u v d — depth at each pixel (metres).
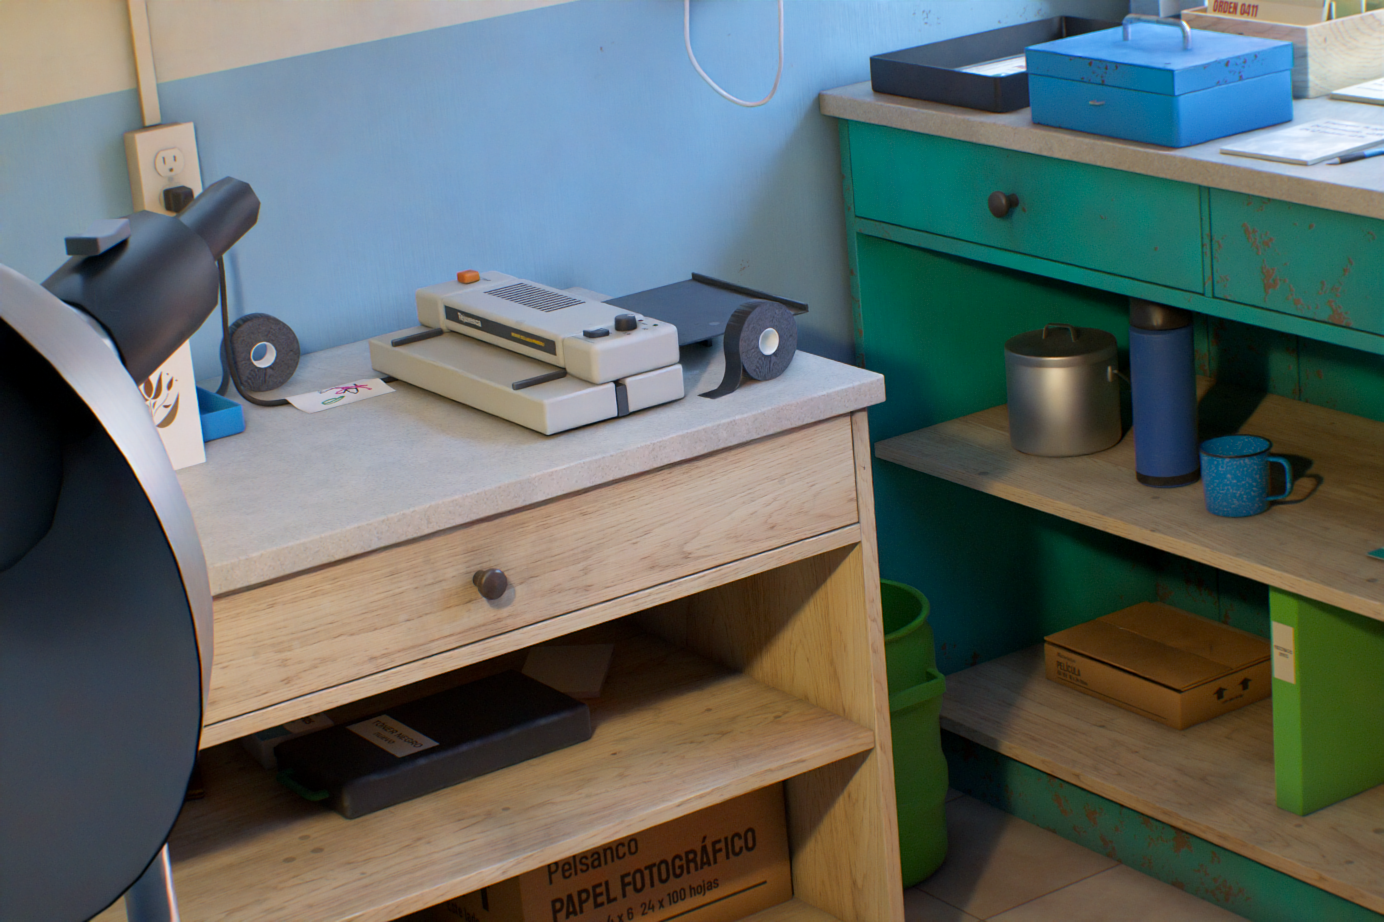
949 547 4.139
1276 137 3.404
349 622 2.995
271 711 2.966
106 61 3.370
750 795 3.545
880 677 3.386
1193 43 3.521
